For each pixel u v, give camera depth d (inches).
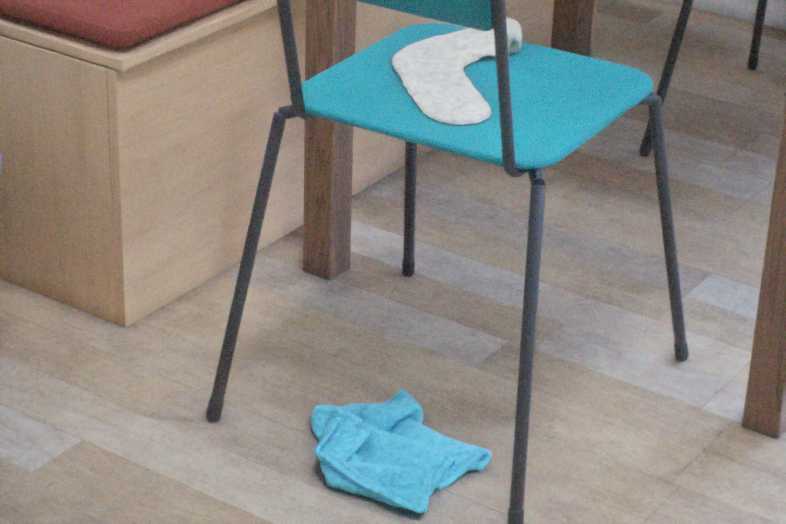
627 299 115.09
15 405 102.11
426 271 117.47
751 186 130.21
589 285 116.54
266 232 119.32
